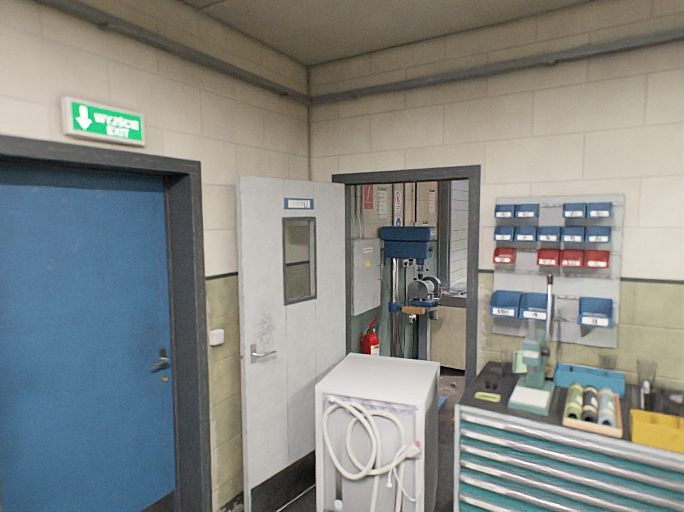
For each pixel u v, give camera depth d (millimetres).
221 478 2557
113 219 2141
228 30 2461
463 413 1993
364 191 3945
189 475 2476
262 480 2585
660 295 2189
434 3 2216
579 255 2331
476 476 2006
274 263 2563
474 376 2693
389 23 2436
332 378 2546
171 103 2156
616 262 2260
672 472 1629
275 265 2570
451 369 5159
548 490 1824
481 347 2660
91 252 2057
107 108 1838
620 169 2229
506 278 2541
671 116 2111
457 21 2423
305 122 3125
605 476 1740
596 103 2258
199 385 2377
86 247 2036
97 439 2123
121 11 1924
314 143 3152
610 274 2278
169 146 2155
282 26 2465
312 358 2865
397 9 2274
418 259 4077
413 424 2260
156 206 2343
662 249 2170
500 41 2465
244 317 2414
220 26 2409
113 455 2198
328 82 3051
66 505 2017
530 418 1879
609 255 2170
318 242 2849
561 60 2290
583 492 1782
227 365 2556
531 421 1863
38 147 1661
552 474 1810
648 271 2205
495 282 2574
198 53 2201
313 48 2785
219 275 2472
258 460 2552
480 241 2609
